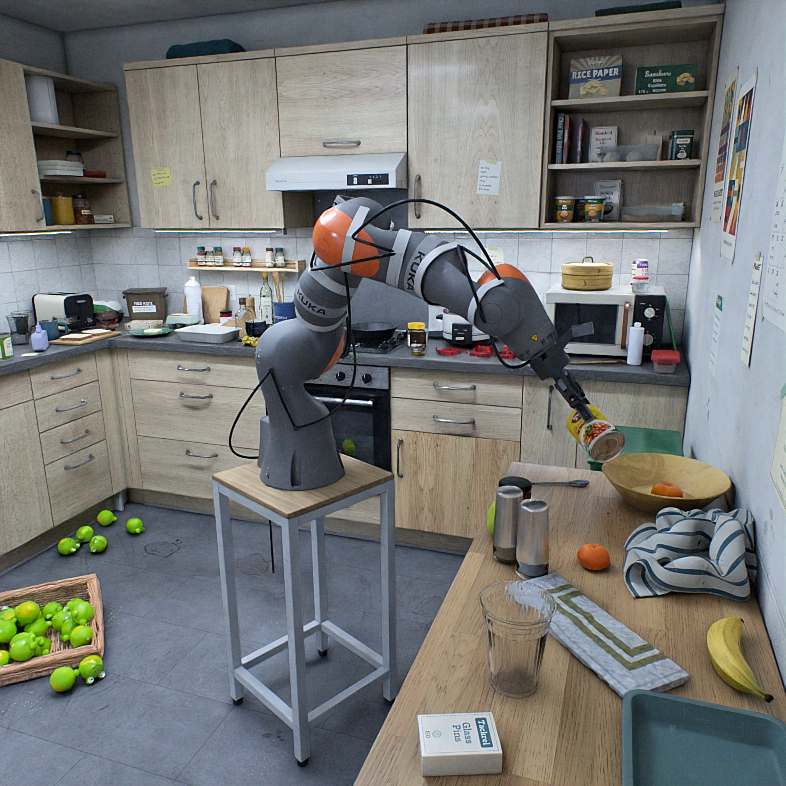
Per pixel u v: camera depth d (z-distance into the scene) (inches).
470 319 53.47
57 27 137.72
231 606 79.74
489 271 55.18
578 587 43.33
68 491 123.15
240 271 142.04
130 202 147.18
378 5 119.61
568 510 54.34
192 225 128.52
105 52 139.94
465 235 124.38
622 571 45.18
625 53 108.16
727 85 81.37
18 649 87.44
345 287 63.09
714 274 78.25
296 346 68.42
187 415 128.11
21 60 133.32
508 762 29.77
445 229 114.04
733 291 62.64
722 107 85.03
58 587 100.46
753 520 44.84
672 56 106.14
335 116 113.95
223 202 125.09
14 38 131.53
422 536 120.64
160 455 132.82
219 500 75.84
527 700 33.47
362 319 135.48
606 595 42.42
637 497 52.49
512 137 105.43
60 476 121.11
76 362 122.52
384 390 112.39
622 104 103.44
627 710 31.12
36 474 116.10
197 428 128.10
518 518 45.26
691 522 44.89
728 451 57.89
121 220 148.21
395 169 106.99
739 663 33.94
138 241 148.76
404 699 33.62
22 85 118.98
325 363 70.85
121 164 144.58
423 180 111.74
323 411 72.58
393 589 79.05
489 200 109.01
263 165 120.56
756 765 29.33
